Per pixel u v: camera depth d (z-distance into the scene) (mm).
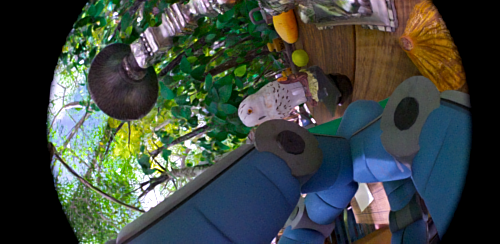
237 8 1553
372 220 114
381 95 80
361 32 69
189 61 836
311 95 218
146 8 527
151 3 466
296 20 189
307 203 52
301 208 54
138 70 82
